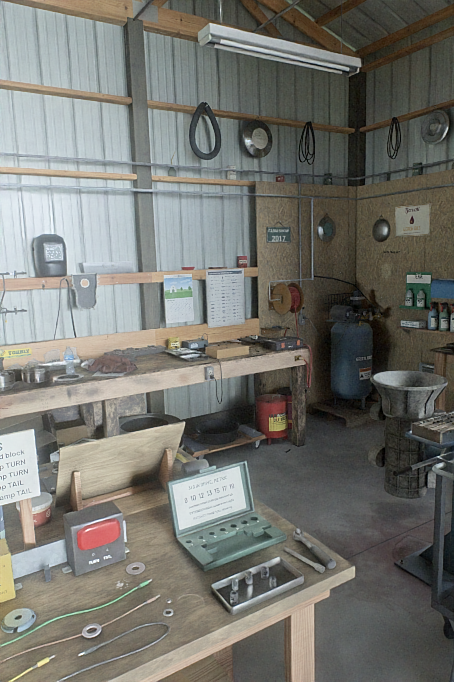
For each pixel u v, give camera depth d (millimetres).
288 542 1563
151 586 1374
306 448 4607
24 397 3289
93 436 4237
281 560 1447
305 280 5382
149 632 1205
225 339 4951
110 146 4276
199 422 5033
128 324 4556
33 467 1468
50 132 4015
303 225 5276
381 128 5389
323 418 5430
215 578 1399
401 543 3061
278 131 5149
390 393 2767
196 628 1213
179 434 1900
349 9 4778
